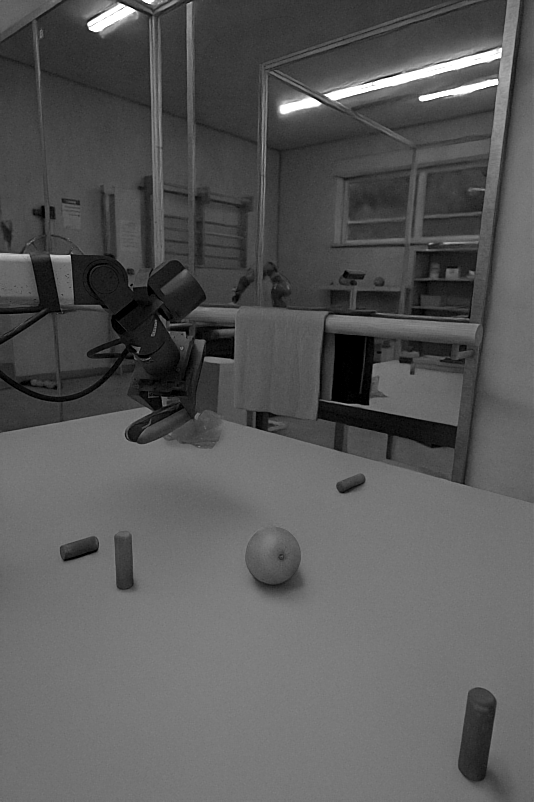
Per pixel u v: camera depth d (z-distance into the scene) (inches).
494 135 38.63
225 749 15.03
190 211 61.34
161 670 18.04
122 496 32.72
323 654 19.05
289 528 28.98
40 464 38.05
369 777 14.29
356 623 20.88
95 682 17.42
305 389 48.20
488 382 42.63
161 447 42.81
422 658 18.99
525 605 22.40
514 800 13.75
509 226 39.74
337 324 45.12
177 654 18.85
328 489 34.79
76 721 15.85
